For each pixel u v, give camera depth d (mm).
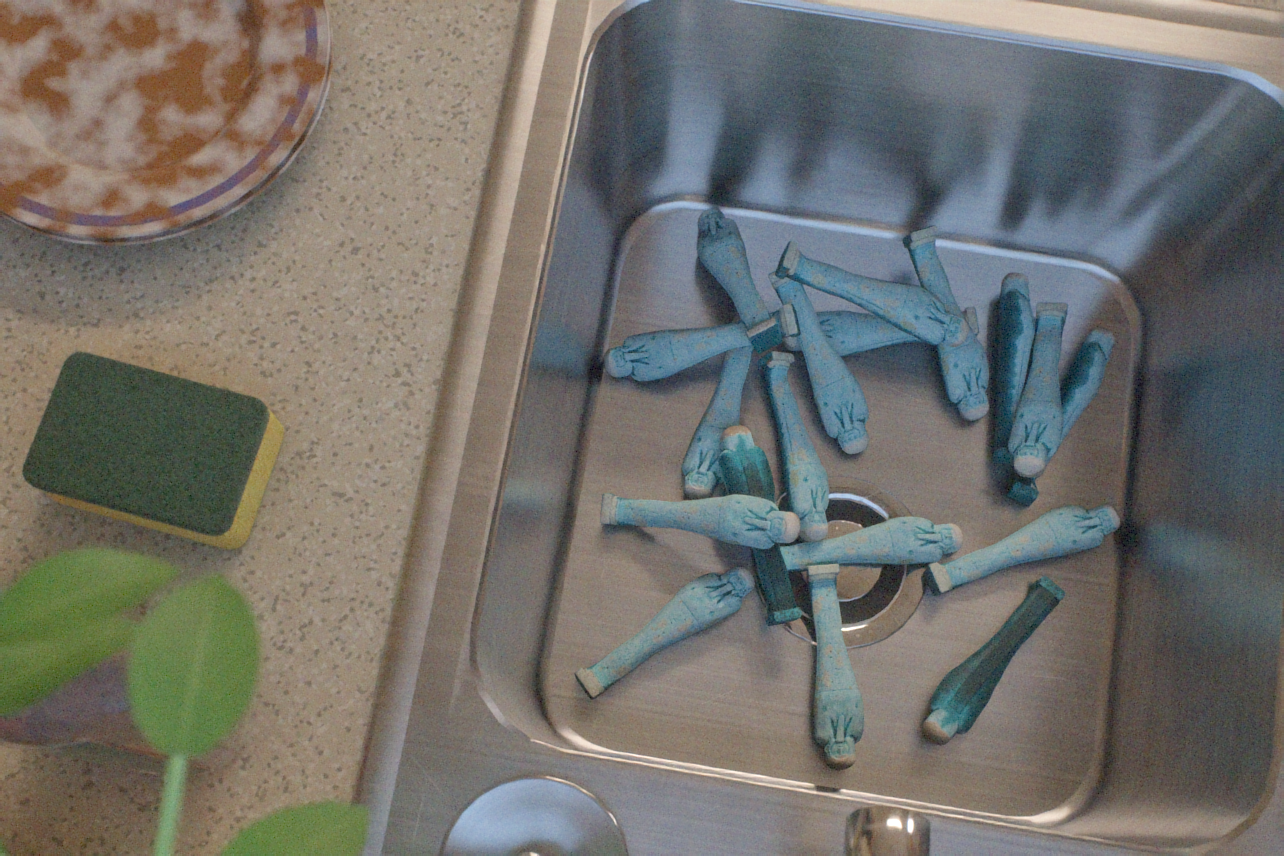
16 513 585
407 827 554
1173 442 725
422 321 606
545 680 751
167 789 179
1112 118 681
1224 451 662
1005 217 780
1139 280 791
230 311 606
